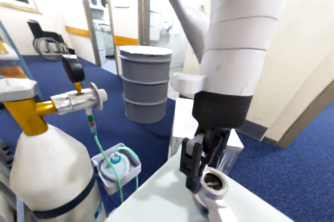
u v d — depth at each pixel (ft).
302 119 4.437
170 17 11.894
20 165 0.899
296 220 3.199
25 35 13.026
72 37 14.528
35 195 0.948
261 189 3.674
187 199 0.789
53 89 7.977
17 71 6.381
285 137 4.877
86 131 5.069
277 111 4.613
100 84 9.252
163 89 5.303
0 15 11.897
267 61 4.334
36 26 12.008
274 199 3.501
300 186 3.890
